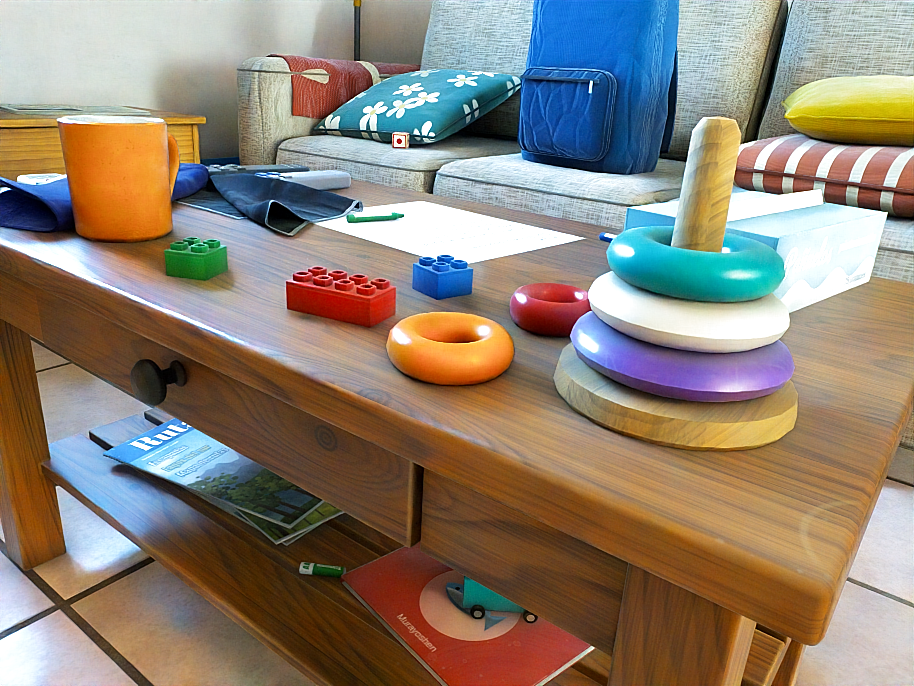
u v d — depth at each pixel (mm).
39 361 1419
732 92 1561
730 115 1569
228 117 2311
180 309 443
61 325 629
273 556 704
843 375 403
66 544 899
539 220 790
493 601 616
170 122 1706
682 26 1612
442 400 342
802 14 1479
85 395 1291
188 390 522
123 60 2001
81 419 1206
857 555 975
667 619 303
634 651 318
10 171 1477
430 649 582
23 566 845
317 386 362
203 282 499
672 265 304
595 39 1349
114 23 1957
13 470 803
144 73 2058
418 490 403
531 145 1467
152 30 2044
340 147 1645
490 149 1741
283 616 620
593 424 327
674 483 283
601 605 342
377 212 777
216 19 2190
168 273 507
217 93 2258
